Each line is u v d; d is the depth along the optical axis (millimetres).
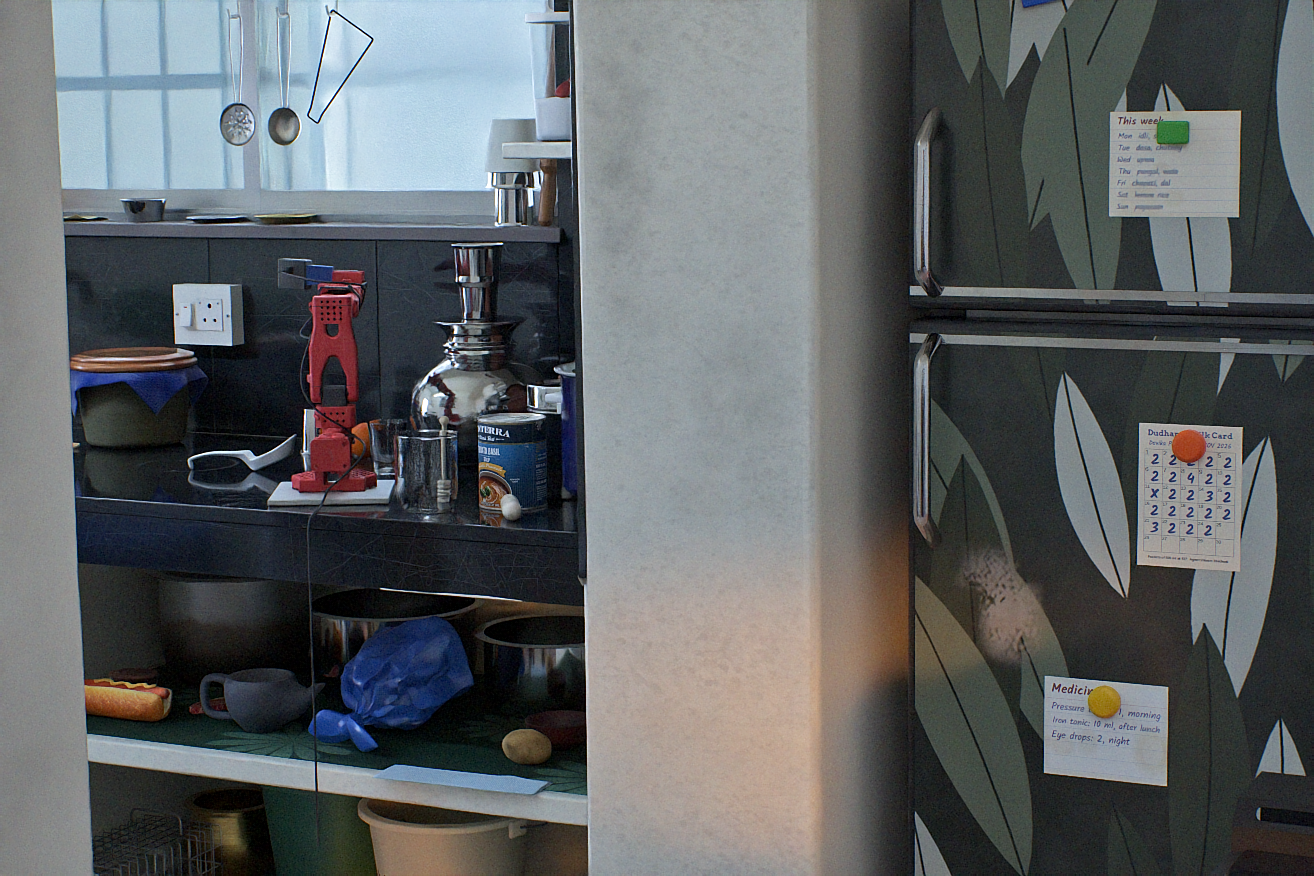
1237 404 2339
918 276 2419
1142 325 2375
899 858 2709
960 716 2502
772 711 2492
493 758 3198
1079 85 2367
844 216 2471
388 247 3678
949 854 2527
